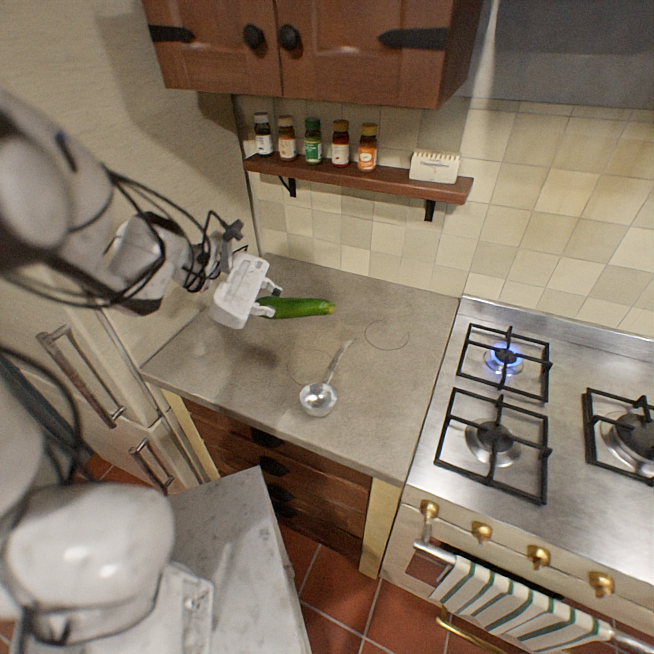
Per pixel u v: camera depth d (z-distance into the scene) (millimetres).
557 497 712
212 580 618
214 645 557
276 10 572
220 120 960
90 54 636
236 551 650
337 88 607
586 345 1004
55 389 1186
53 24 576
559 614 690
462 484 734
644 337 931
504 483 734
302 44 587
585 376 930
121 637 453
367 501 912
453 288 1091
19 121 301
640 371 939
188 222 955
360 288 1151
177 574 549
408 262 1098
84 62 630
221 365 923
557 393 893
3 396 272
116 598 325
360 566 1305
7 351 322
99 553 315
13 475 273
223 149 999
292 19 571
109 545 319
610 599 693
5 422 268
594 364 959
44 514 331
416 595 1225
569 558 668
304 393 818
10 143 227
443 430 805
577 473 746
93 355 829
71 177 356
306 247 1227
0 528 322
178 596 531
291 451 906
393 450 745
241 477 749
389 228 1052
